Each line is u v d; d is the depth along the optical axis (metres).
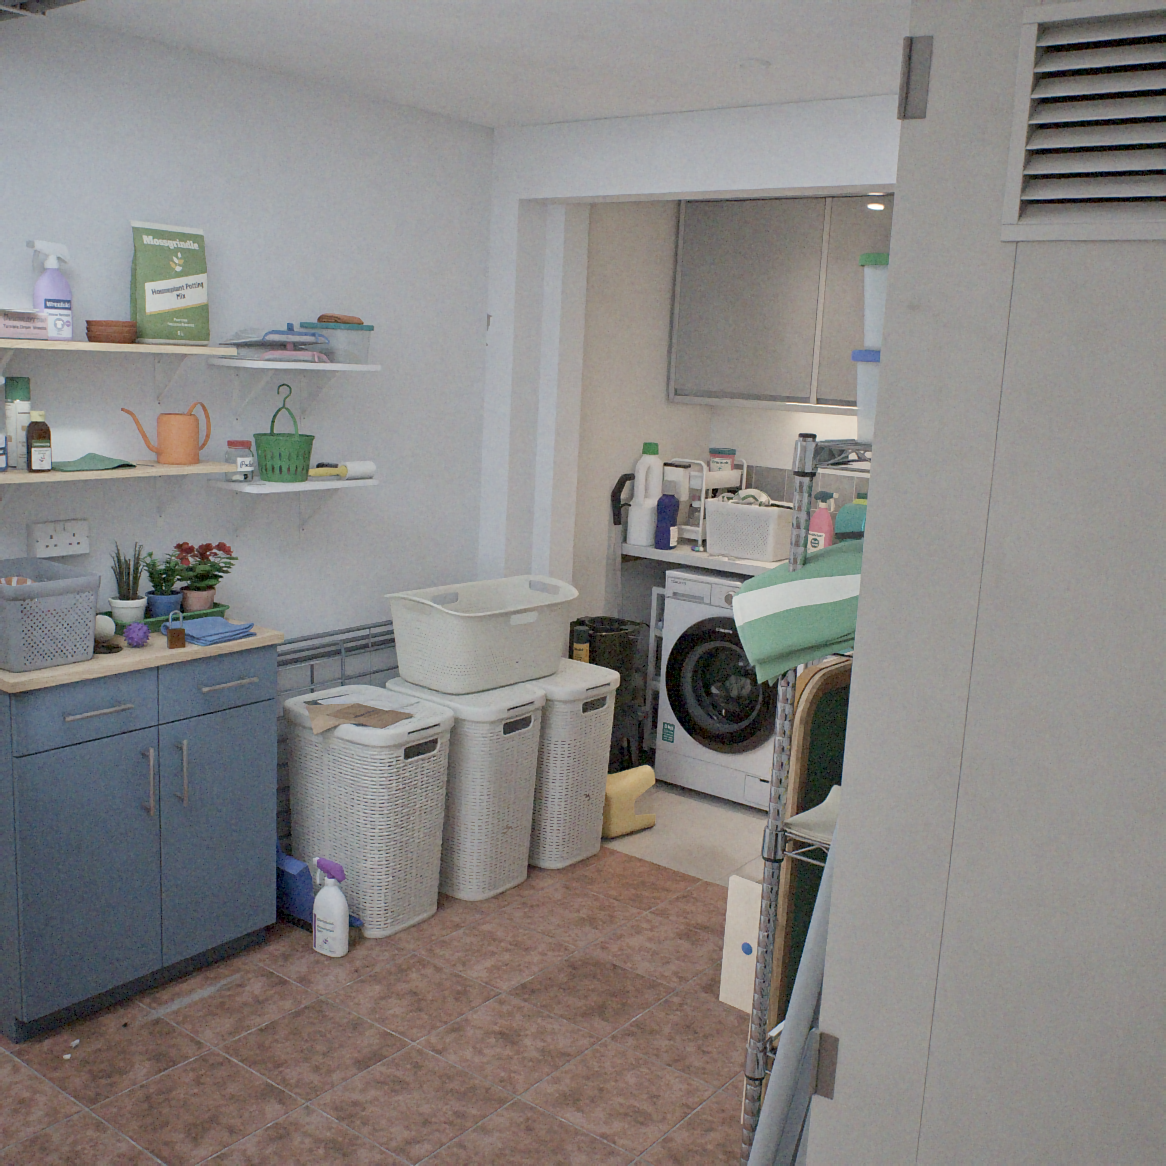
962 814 0.994
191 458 3.218
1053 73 1.167
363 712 3.506
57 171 2.974
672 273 4.924
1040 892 0.962
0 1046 2.865
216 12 2.814
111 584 3.256
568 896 3.821
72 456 3.115
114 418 3.192
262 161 3.432
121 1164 2.477
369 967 3.321
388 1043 2.963
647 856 4.159
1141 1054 0.929
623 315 4.709
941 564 0.981
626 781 4.283
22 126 2.890
